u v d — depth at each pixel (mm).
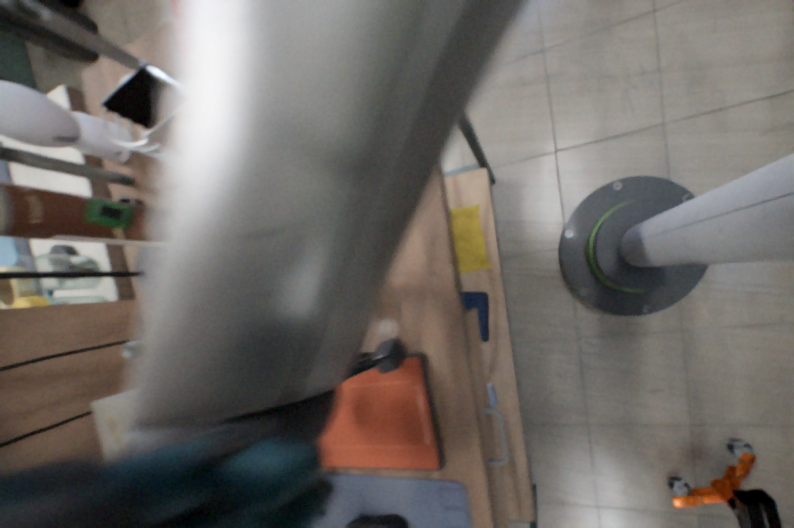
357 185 59
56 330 341
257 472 55
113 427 326
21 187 226
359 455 322
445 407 297
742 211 320
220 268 57
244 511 60
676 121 830
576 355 984
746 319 841
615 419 975
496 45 66
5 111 284
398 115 56
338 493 347
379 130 55
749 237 321
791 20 739
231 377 70
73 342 352
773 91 765
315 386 91
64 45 1335
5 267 459
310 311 71
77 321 357
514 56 924
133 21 1344
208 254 56
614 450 988
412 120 58
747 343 848
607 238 787
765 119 776
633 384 946
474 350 410
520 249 992
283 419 97
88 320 366
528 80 921
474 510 302
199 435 82
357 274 74
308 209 57
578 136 902
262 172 51
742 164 801
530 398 1046
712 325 866
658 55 824
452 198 861
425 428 295
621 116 865
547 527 1088
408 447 303
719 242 374
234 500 55
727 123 799
